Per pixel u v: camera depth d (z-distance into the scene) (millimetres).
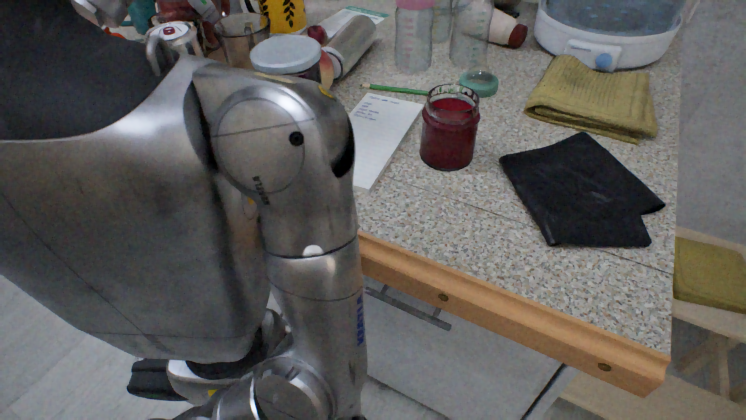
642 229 413
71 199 227
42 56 206
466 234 431
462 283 397
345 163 296
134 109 216
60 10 216
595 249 411
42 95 204
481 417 888
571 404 1145
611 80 594
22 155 213
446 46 732
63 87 207
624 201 434
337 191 246
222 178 254
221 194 254
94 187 221
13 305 1441
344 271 266
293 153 223
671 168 489
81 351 1311
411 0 583
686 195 1085
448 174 496
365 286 754
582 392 932
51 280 292
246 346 394
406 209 459
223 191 257
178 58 251
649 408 903
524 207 454
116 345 388
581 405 920
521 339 387
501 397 777
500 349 666
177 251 260
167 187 227
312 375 282
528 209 440
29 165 215
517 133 548
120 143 212
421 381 921
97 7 438
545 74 592
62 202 228
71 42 217
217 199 251
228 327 343
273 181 231
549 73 585
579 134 516
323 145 224
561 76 575
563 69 587
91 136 209
